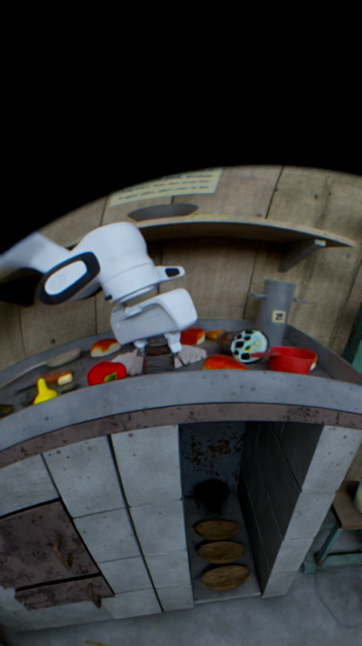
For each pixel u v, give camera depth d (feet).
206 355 1.674
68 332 1.473
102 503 1.721
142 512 1.945
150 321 0.839
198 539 4.081
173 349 1.040
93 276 0.429
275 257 1.283
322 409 1.459
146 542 2.271
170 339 0.963
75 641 3.189
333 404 1.429
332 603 4.057
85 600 2.734
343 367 1.614
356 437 1.717
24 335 1.147
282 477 2.495
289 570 3.345
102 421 1.167
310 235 0.708
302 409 1.442
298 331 2.027
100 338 1.702
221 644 3.547
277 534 2.874
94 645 3.227
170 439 1.455
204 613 3.685
